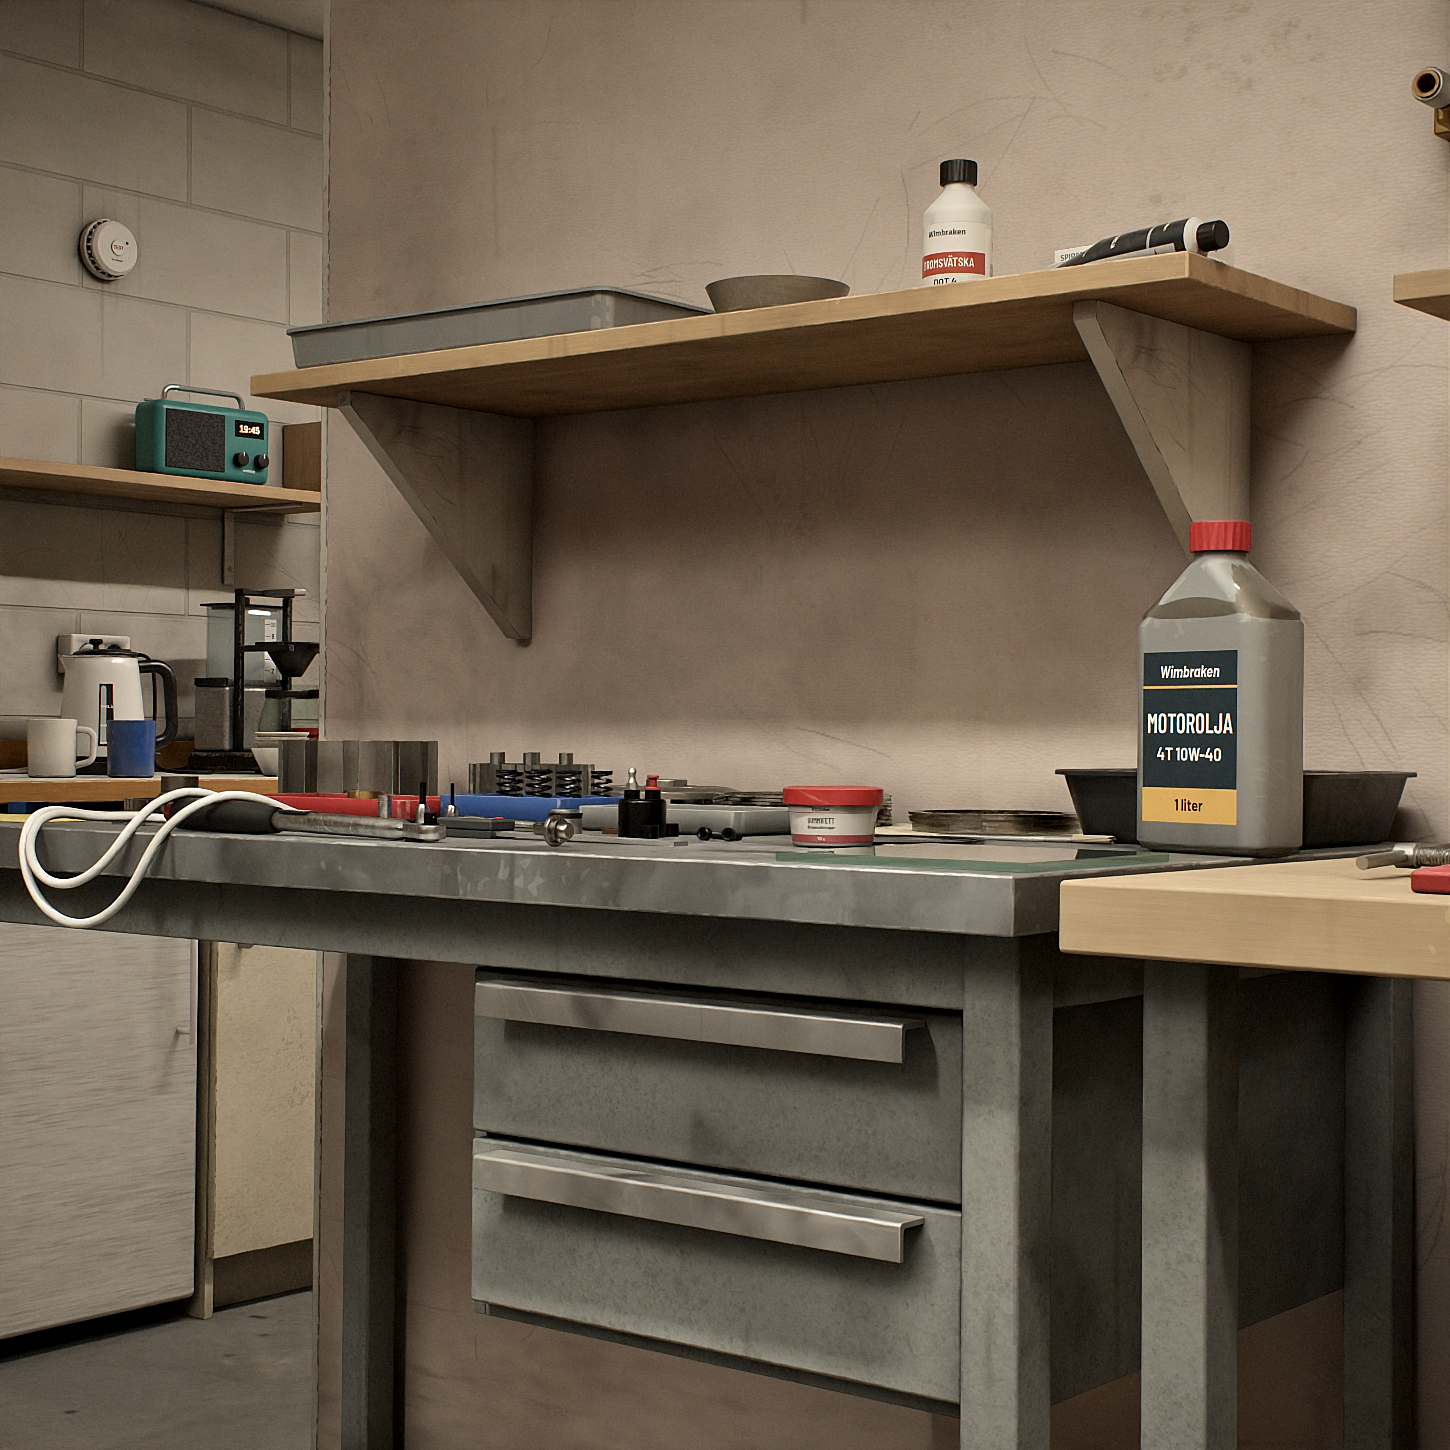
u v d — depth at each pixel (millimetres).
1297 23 1932
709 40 2313
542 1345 2438
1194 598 1633
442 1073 2531
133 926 1924
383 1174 2530
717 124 2306
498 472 2415
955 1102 1454
